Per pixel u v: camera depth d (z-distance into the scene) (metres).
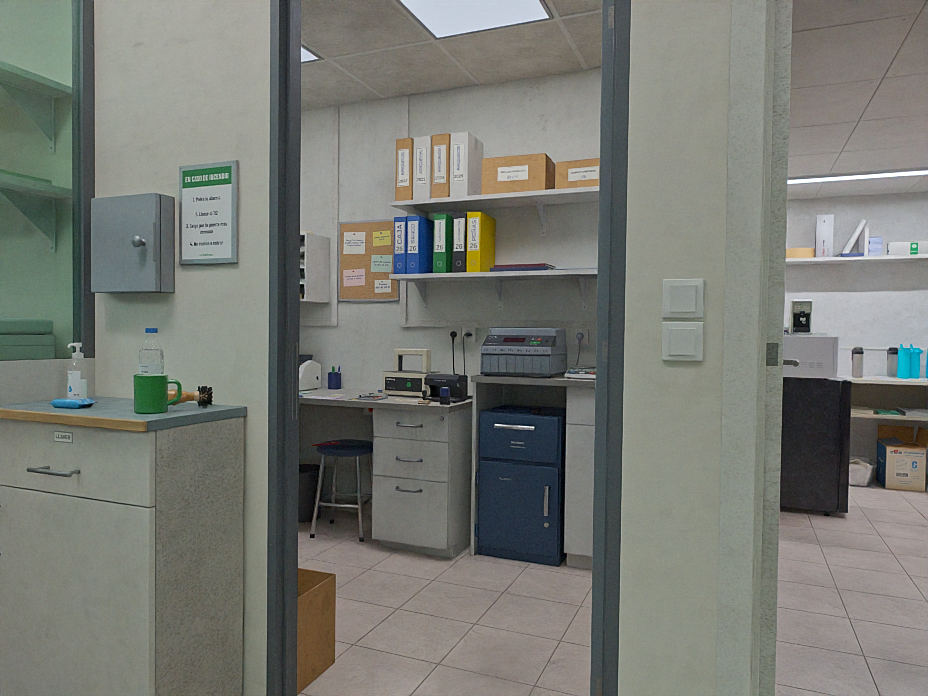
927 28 2.397
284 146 1.805
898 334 5.135
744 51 1.321
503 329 3.299
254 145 1.811
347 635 2.407
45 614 1.685
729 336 1.341
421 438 3.215
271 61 1.784
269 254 1.798
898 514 4.161
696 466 1.380
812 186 4.923
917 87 2.960
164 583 1.584
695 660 1.388
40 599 1.692
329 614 2.169
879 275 5.177
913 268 5.090
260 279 1.812
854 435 5.263
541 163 3.303
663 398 1.404
